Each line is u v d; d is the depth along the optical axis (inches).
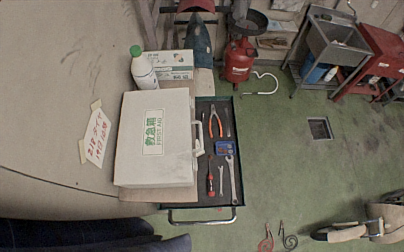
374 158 67.67
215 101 41.44
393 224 32.70
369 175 64.30
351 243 52.76
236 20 57.15
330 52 53.95
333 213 58.15
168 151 18.06
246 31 51.30
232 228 56.44
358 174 64.57
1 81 5.77
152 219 56.79
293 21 62.37
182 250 14.68
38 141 8.47
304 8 57.75
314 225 56.53
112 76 18.77
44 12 7.93
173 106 20.28
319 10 55.59
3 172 5.74
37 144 8.38
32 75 7.87
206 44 44.36
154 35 27.11
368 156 68.07
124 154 17.74
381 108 80.08
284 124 73.50
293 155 67.84
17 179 6.56
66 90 11.15
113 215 17.13
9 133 6.40
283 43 69.63
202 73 58.22
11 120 6.54
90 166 14.12
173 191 19.76
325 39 51.05
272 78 83.81
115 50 19.16
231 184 33.53
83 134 13.36
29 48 7.35
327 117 75.96
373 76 70.71
